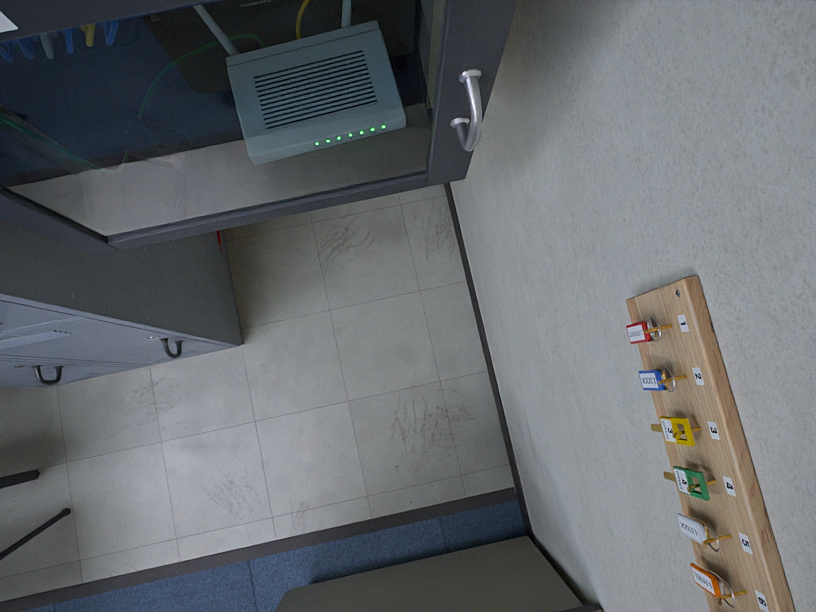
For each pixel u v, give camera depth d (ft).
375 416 6.187
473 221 5.290
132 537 6.022
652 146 1.839
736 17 1.338
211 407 6.201
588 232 2.541
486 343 5.964
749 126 1.374
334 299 6.357
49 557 5.996
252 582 5.962
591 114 2.245
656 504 2.435
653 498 2.454
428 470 6.112
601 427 2.934
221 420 6.182
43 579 5.967
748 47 1.320
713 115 1.500
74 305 3.046
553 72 2.546
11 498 6.075
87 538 6.021
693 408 1.829
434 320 6.325
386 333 6.307
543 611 3.888
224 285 6.006
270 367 6.257
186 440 6.154
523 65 2.932
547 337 3.597
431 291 6.369
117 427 6.173
